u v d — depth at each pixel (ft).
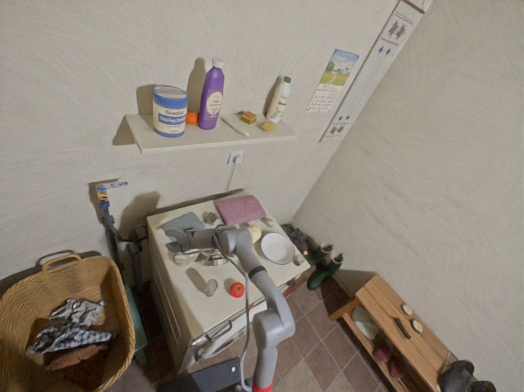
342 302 6.452
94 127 2.375
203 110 2.511
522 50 3.369
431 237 4.680
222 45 2.505
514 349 4.129
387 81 4.722
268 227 3.943
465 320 4.560
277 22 2.672
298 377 4.866
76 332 3.008
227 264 3.211
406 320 4.992
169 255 3.042
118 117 2.433
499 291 4.081
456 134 4.048
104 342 3.262
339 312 5.637
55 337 2.876
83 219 3.113
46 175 2.460
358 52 3.822
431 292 4.910
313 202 7.036
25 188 2.445
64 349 3.032
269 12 2.541
